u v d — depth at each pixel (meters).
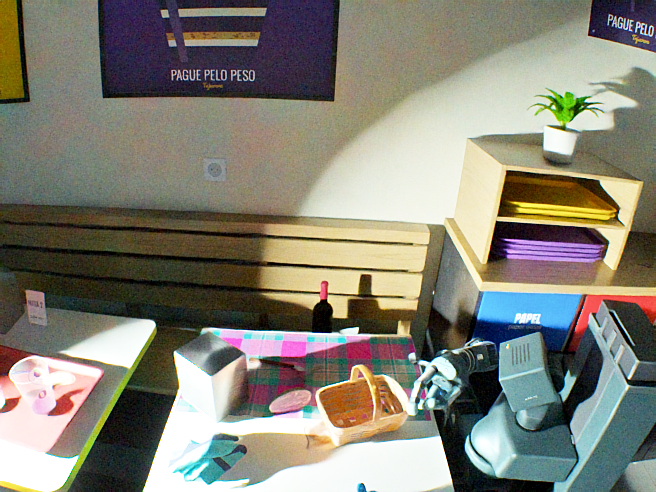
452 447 1.462
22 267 1.628
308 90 1.399
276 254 1.573
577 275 1.206
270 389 1.036
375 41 1.330
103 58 1.343
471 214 1.363
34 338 1.117
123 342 1.150
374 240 1.528
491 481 0.870
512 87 1.376
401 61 1.355
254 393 1.020
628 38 1.267
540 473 0.770
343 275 1.604
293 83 1.390
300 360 1.141
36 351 1.069
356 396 0.983
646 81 1.331
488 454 0.831
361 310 1.669
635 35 1.260
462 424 1.020
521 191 1.358
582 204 1.287
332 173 1.525
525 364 0.754
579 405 0.801
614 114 1.393
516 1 1.252
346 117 1.440
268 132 1.466
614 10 1.230
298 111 1.434
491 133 1.447
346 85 1.394
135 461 1.573
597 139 1.437
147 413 1.474
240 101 1.422
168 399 1.436
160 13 1.290
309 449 0.879
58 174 1.537
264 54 1.350
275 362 1.104
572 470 0.756
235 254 1.577
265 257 1.579
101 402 0.940
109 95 1.399
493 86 1.378
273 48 1.342
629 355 0.652
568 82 1.356
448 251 1.540
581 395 0.802
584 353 0.831
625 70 1.321
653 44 1.267
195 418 0.933
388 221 1.598
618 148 1.446
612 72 1.329
